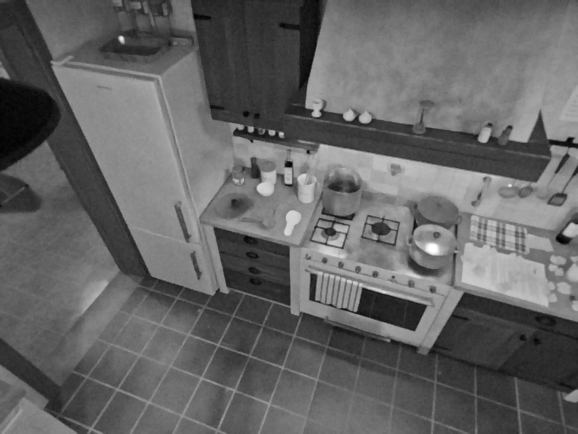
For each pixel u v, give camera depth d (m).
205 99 2.180
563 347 2.108
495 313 2.102
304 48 1.814
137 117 1.894
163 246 2.714
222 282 2.949
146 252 2.869
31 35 1.806
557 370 2.264
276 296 2.822
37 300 3.047
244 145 2.661
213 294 2.988
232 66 1.939
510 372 2.444
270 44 1.784
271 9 1.671
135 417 2.405
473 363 2.520
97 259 3.340
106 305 2.999
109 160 2.223
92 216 2.730
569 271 2.011
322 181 2.394
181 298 3.033
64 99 2.050
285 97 1.960
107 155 2.196
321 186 2.620
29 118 0.543
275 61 1.834
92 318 2.918
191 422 2.377
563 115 1.832
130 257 3.009
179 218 2.287
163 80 1.779
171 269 2.922
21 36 1.781
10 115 0.528
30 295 3.082
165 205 2.346
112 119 1.968
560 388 2.376
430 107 1.451
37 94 0.597
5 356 2.079
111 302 3.018
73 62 1.874
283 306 2.962
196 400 2.470
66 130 2.157
